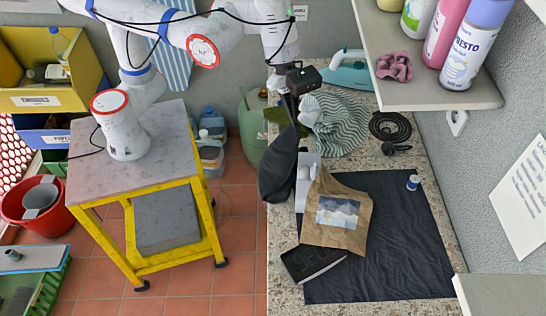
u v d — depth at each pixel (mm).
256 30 812
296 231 1006
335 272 933
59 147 2021
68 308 1767
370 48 895
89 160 1295
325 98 1295
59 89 1703
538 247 694
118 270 1875
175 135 1363
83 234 2005
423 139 1204
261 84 2111
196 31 749
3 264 1713
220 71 2038
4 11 1624
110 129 1190
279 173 1059
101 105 1163
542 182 672
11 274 1871
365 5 1019
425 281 916
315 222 981
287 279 925
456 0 720
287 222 1024
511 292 451
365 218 980
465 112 919
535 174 688
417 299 891
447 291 901
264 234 1983
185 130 1378
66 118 2129
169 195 1772
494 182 818
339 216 979
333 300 891
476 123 885
